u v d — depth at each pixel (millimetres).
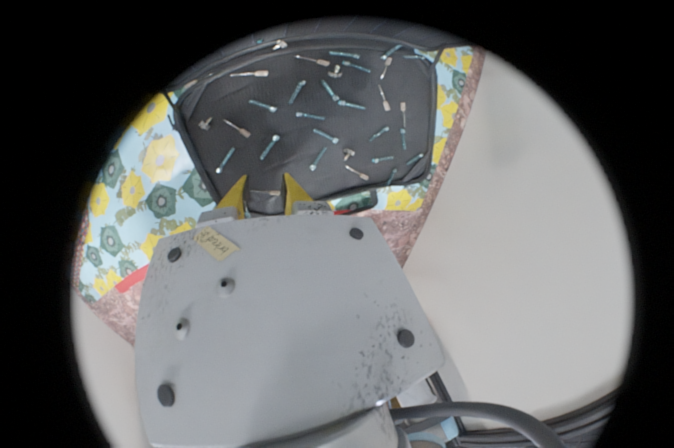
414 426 237
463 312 355
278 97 90
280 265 50
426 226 396
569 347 115
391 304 57
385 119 155
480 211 247
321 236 62
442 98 124
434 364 52
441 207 332
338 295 52
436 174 278
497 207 210
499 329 267
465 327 356
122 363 150
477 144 179
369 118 151
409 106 137
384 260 67
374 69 78
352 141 178
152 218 116
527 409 185
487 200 223
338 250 61
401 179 260
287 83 76
